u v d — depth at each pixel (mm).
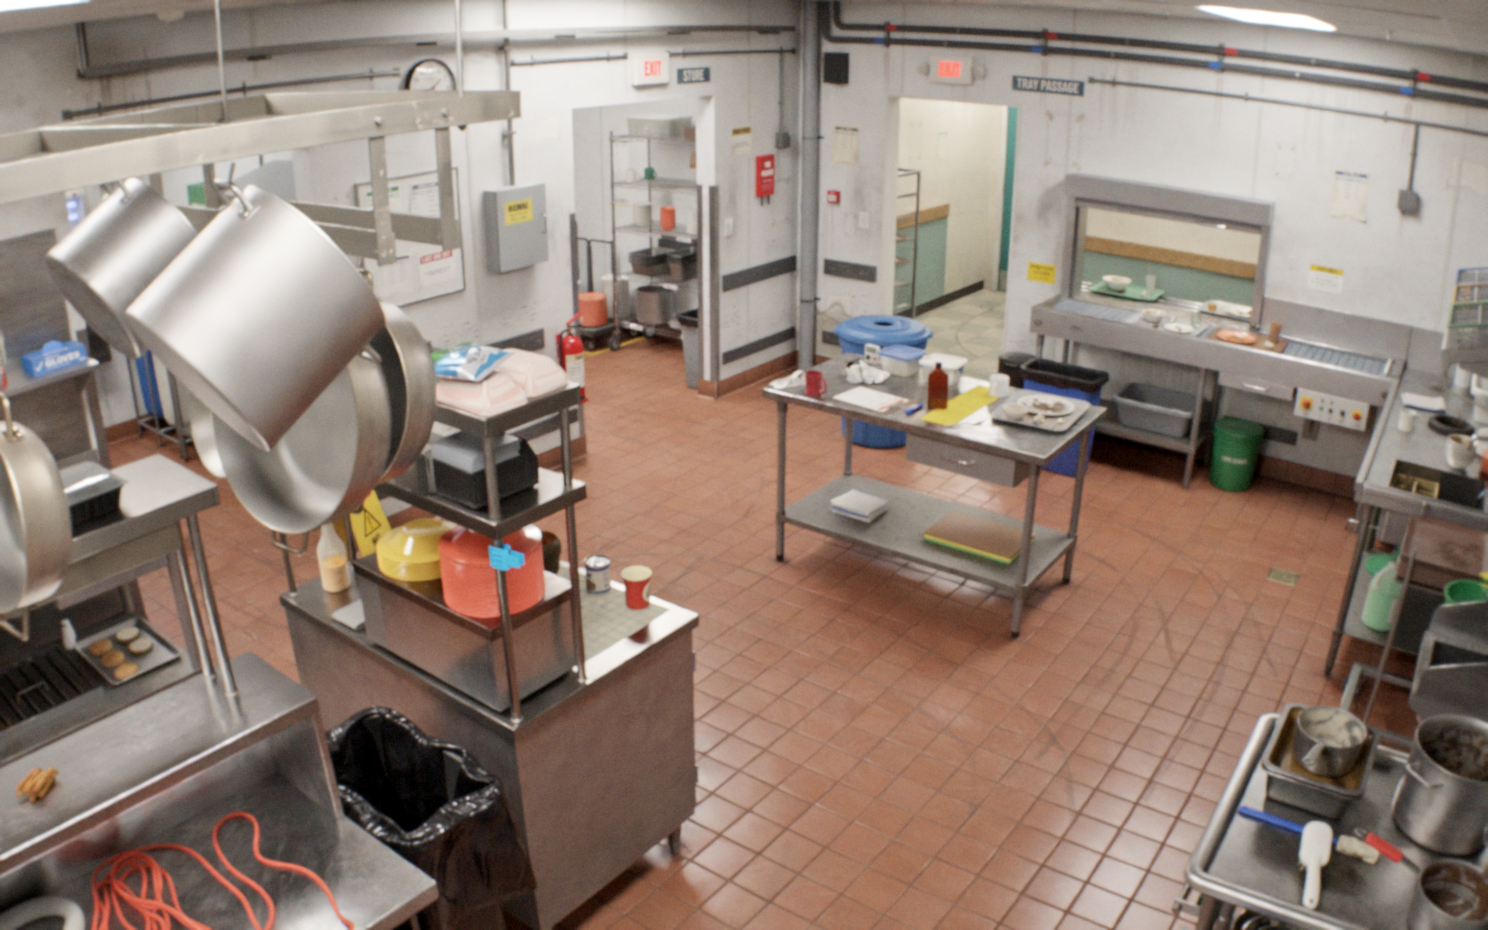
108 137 1728
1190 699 4330
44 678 3883
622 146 8921
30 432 1460
